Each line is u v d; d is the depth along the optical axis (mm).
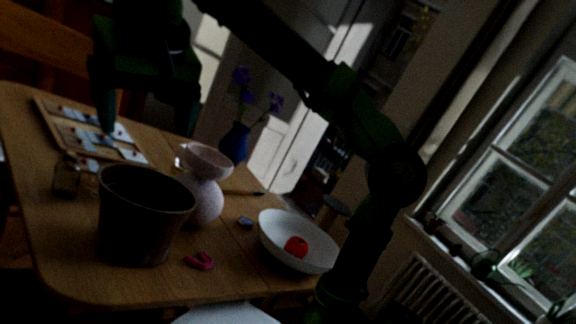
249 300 1842
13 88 833
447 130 1891
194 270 705
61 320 734
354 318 2372
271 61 310
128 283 579
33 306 717
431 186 2100
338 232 2583
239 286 752
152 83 360
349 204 2507
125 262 599
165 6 300
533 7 1665
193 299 644
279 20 300
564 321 1678
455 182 2125
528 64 1774
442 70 2033
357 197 2459
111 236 565
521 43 1764
